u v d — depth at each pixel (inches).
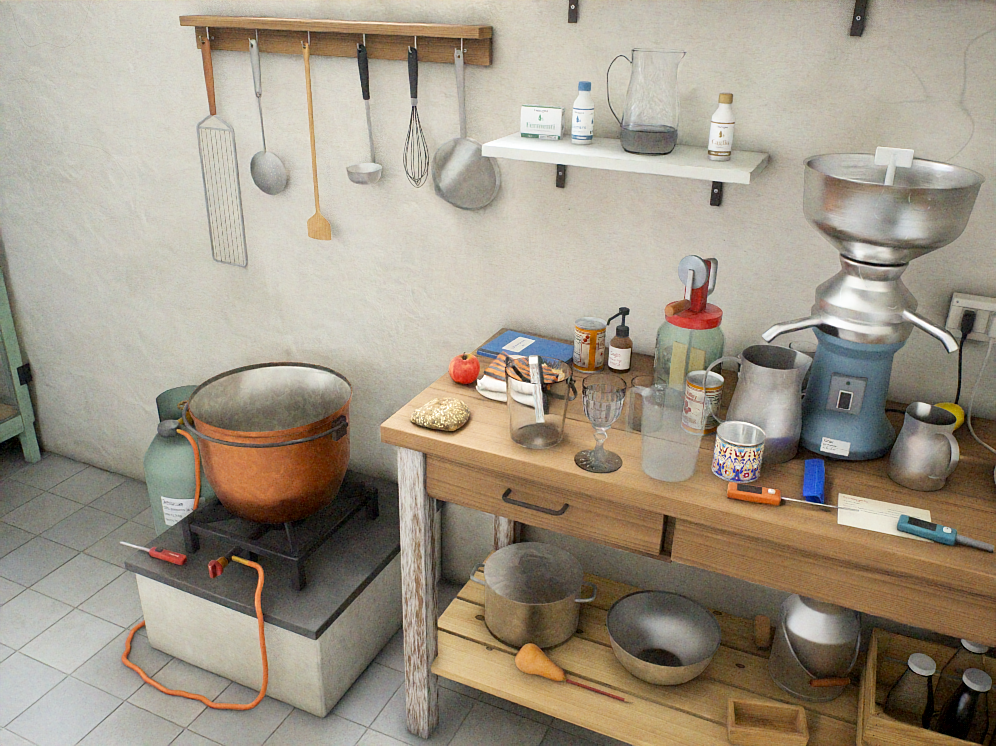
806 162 61.22
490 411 71.08
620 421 69.86
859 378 62.59
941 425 59.06
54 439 128.62
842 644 73.37
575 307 84.02
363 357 97.49
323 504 86.70
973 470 63.65
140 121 98.71
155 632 91.16
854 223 56.63
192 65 92.65
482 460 65.59
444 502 99.97
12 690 86.90
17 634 94.31
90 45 97.70
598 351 77.57
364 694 87.58
